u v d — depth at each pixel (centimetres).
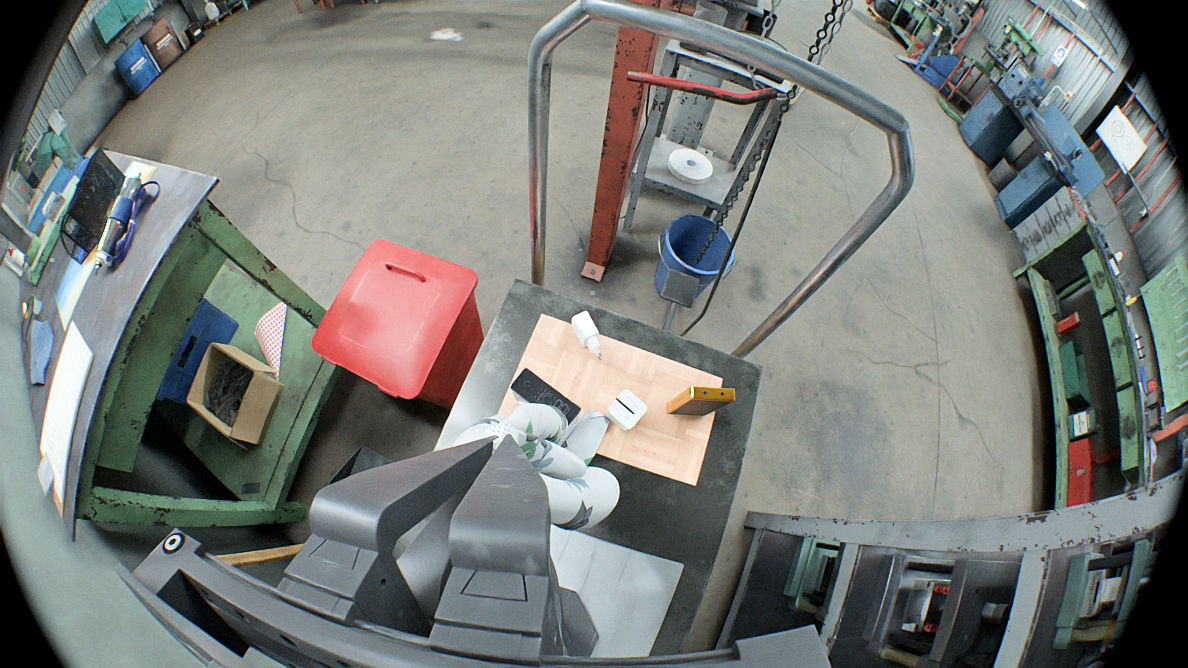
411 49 193.2
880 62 276.2
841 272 140.8
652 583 49.2
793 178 161.3
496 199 141.1
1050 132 134.7
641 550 52.1
